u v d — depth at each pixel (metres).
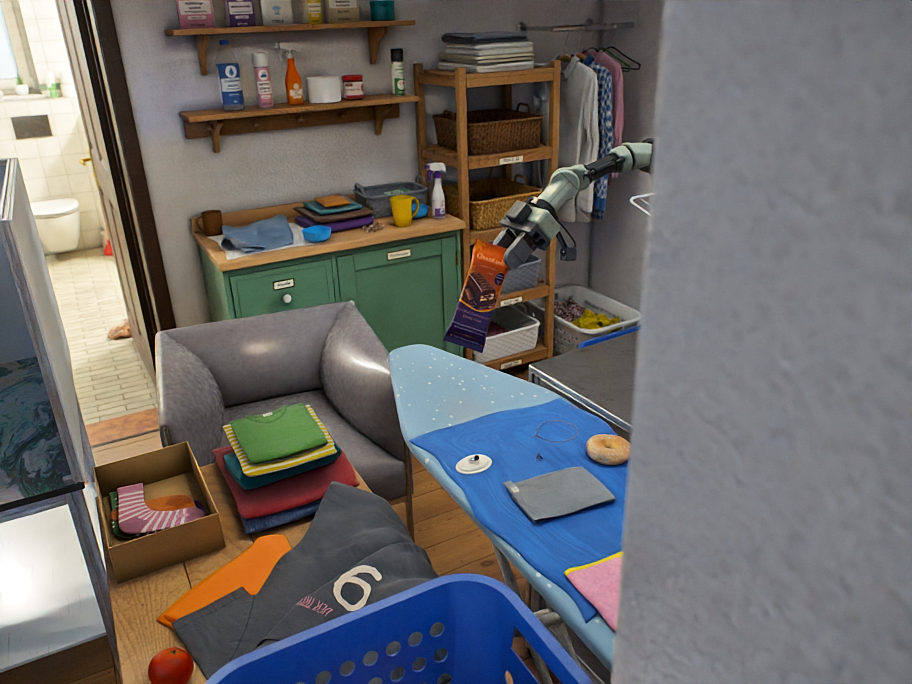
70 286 5.193
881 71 0.291
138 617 1.264
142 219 2.965
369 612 0.988
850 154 0.310
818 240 0.332
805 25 0.315
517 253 1.301
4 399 2.104
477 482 1.334
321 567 1.300
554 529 1.208
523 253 1.307
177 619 1.233
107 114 2.952
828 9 0.304
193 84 2.895
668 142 0.400
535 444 1.445
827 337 0.339
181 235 3.074
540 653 0.940
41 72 5.641
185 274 3.138
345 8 2.959
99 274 5.421
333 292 2.936
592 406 1.558
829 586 0.370
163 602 1.295
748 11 0.338
